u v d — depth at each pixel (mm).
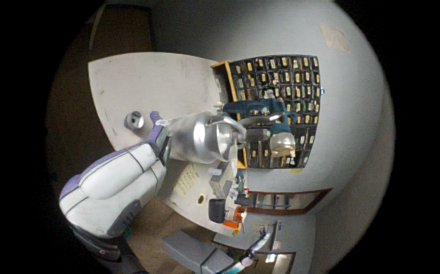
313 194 1706
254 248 284
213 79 441
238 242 1418
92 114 309
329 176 697
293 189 1037
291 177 945
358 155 365
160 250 525
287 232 1225
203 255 515
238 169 762
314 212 1207
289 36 335
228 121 129
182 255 464
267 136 134
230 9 332
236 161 740
